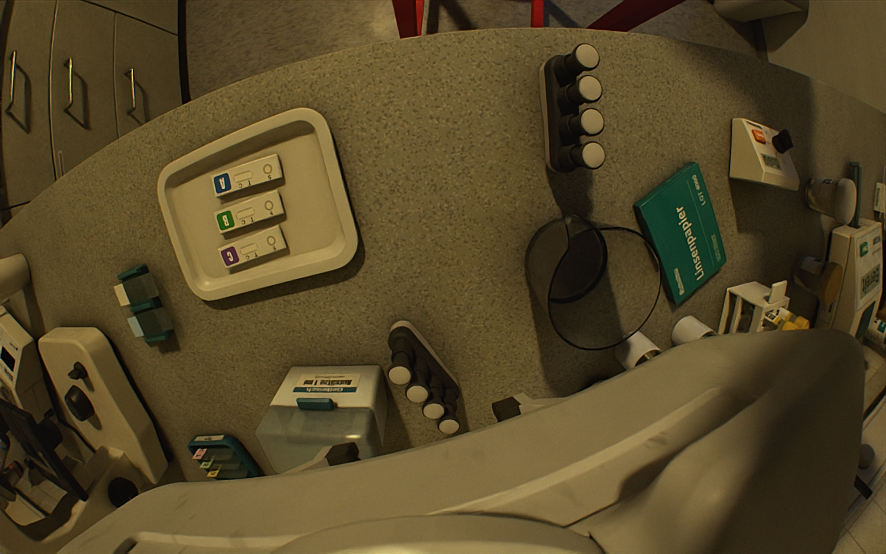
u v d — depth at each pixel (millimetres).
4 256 224
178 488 69
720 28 957
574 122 201
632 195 276
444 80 237
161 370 302
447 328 305
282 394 263
